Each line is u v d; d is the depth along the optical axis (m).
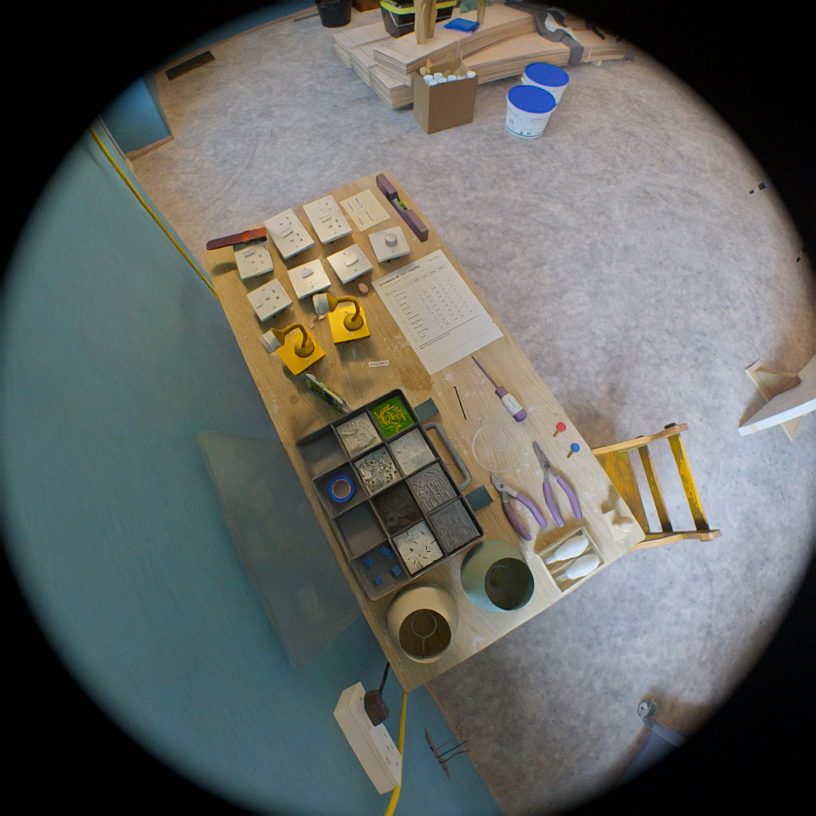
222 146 2.219
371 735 0.504
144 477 0.390
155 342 0.594
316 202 0.982
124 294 0.552
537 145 2.188
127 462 0.373
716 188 2.120
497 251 1.937
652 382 1.718
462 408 0.844
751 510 1.533
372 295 0.938
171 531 0.390
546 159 2.149
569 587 0.716
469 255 1.930
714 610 1.413
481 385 0.865
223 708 0.309
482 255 1.930
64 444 0.291
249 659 0.398
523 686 1.355
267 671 0.418
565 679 1.358
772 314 1.839
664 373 1.732
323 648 0.621
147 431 0.443
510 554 0.662
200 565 0.410
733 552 1.482
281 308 0.885
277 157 2.169
